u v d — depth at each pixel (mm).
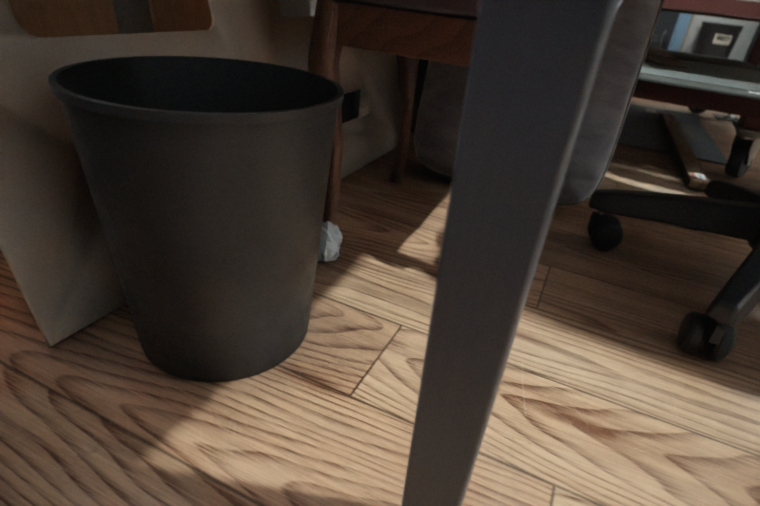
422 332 576
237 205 372
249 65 518
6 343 491
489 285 222
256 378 484
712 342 558
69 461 386
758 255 586
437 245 774
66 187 495
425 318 601
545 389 513
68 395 442
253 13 723
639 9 820
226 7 675
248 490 380
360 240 762
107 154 347
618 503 403
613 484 419
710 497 418
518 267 212
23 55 453
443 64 957
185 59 501
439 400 266
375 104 1092
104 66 444
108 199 375
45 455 389
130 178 352
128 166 346
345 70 968
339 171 691
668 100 1215
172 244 380
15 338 498
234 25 690
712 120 1994
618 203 776
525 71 177
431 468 293
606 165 924
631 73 861
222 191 361
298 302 482
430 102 986
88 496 363
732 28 3821
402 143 942
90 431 412
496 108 187
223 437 420
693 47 4233
